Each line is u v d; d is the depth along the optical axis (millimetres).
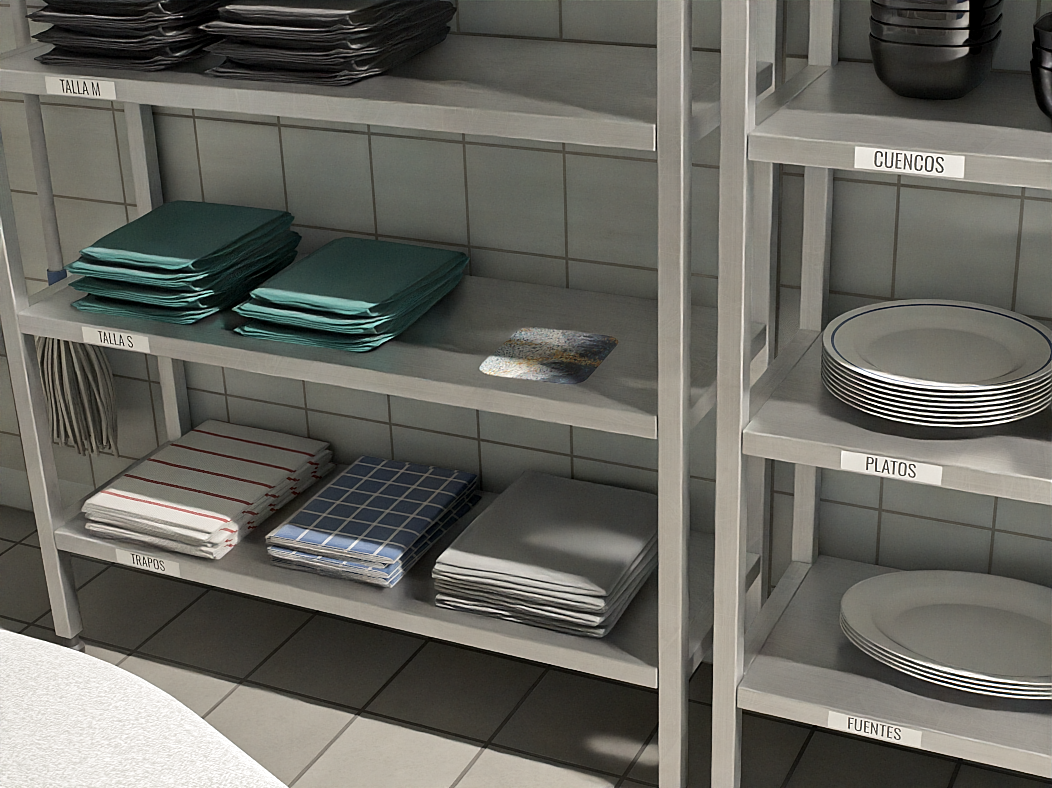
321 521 2311
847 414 1890
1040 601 2076
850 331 1957
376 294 2141
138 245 2268
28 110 2498
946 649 2009
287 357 2102
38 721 836
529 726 2313
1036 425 1847
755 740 2265
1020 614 2075
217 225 2353
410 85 1961
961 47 1761
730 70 1705
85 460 2840
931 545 2212
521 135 1838
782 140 1710
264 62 2019
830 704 1958
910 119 1752
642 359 2055
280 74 1993
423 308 2208
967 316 1990
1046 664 1972
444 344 2121
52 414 2674
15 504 2962
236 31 1987
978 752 1888
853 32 1994
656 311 2202
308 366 2092
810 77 1934
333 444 2589
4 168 2217
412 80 1984
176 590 2683
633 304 2228
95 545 2388
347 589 2238
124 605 2645
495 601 2146
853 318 1987
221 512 2353
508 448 2448
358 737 2302
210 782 786
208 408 2672
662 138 1767
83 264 2249
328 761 2253
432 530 2325
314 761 2254
